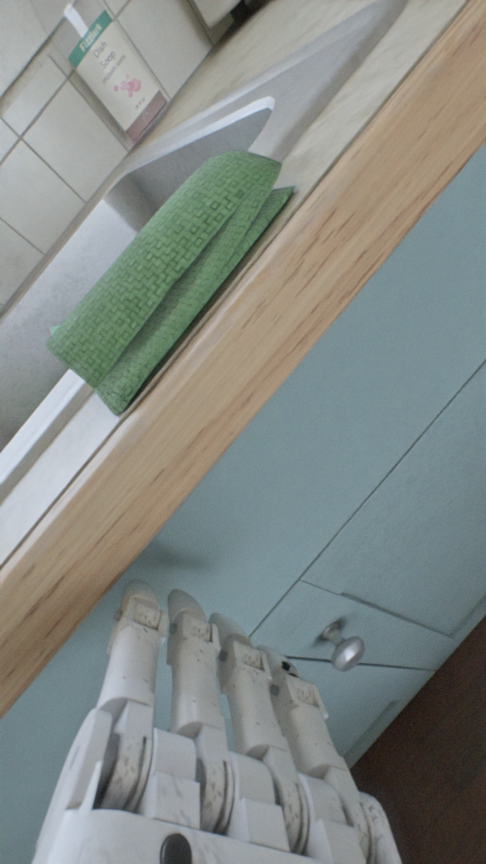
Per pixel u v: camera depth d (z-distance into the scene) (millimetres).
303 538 235
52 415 147
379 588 362
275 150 141
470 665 713
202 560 195
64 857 55
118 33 463
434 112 110
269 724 99
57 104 509
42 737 194
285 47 239
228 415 122
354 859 74
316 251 111
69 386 158
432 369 223
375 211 115
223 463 171
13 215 538
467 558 469
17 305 495
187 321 115
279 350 121
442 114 111
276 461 189
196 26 546
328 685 392
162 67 548
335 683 401
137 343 122
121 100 493
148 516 124
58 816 61
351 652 295
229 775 78
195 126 290
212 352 108
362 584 336
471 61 108
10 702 131
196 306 114
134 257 123
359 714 551
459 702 696
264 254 110
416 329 198
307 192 113
